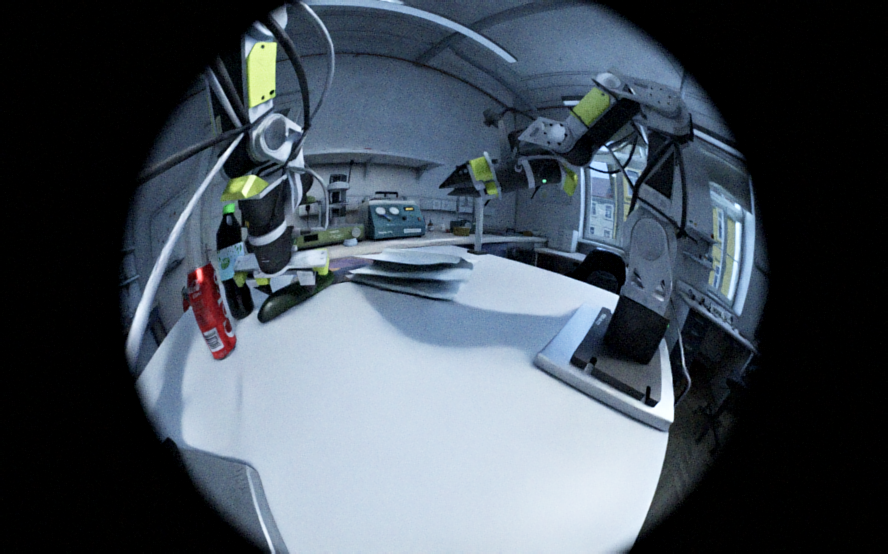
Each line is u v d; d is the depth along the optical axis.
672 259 0.067
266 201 0.101
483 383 0.144
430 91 1.106
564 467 0.054
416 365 0.164
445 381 0.146
